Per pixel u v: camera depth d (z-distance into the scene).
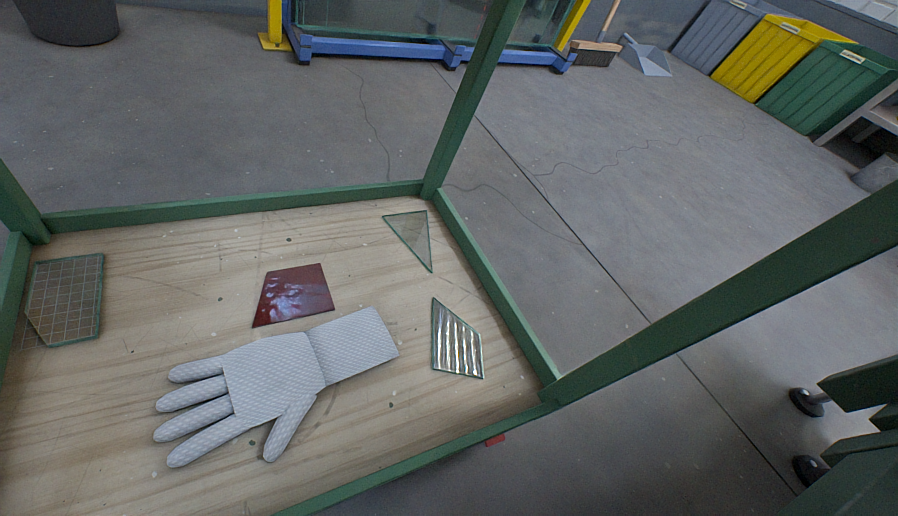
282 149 0.936
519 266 0.848
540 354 0.486
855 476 0.511
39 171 0.736
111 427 0.363
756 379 0.783
